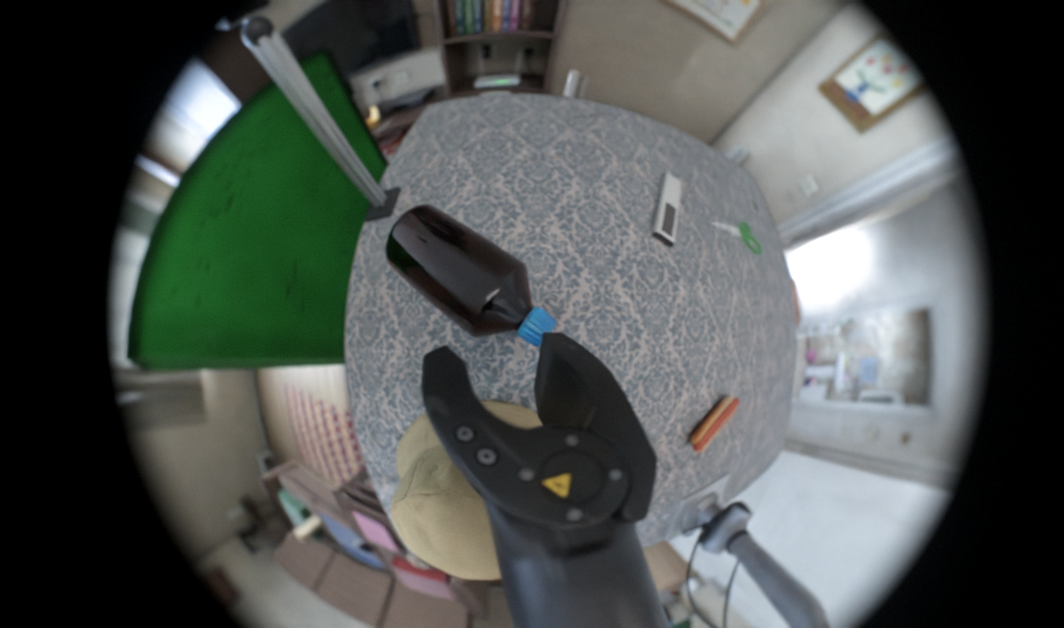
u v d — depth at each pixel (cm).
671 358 29.8
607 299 29.6
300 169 14.5
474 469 5.8
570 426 9.4
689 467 27.9
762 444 31.3
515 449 6.9
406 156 28.8
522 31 23.4
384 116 45.1
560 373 12.6
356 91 29.3
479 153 30.5
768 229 42.0
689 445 28.4
